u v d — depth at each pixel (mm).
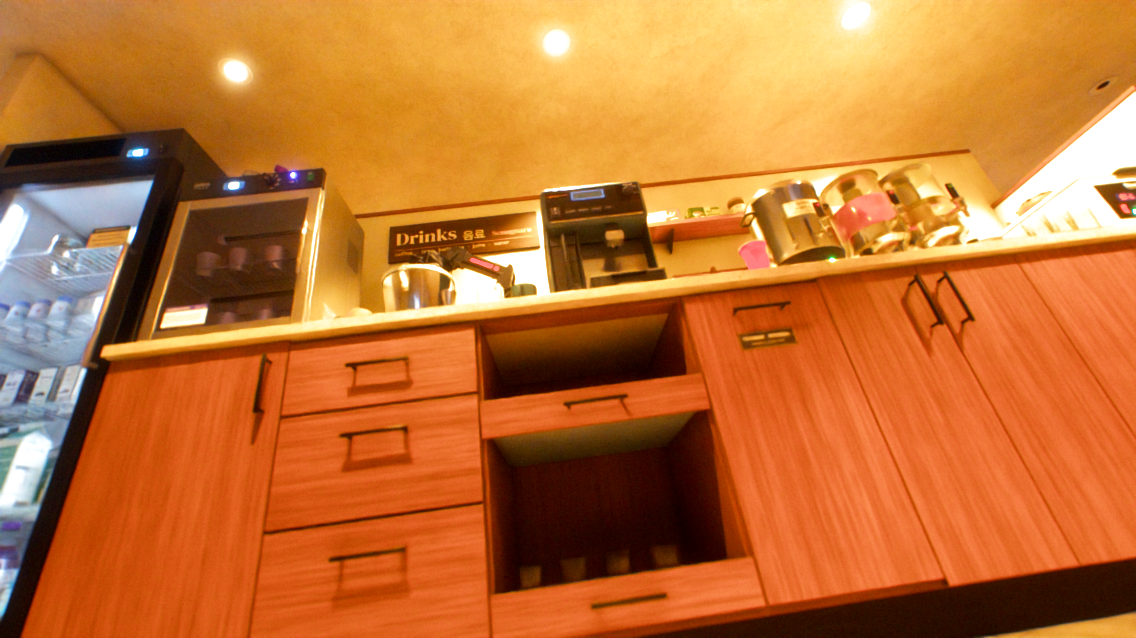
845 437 1123
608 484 1625
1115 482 1073
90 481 1091
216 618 967
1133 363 1202
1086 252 1356
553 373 1740
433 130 2302
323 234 1494
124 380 1202
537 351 1542
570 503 1599
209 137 2176
